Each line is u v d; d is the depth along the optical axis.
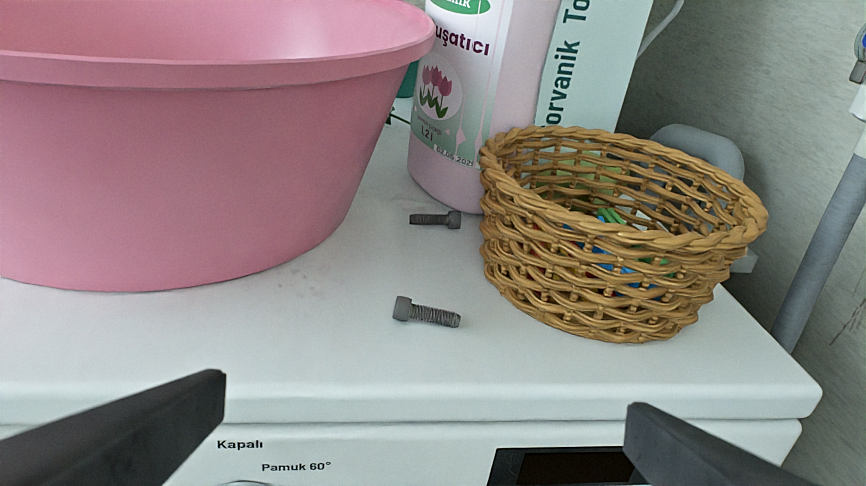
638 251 0.260
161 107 0.217
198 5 0.455
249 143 0.247
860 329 0.378
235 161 0.249
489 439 0.275
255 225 0.285
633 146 0.372
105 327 0.262
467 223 0.396
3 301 0.268
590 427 0.284
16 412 0.231
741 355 0.307
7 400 0.228
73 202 0.239
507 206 0.286
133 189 0.240
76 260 0.264
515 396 0.264
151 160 0.233
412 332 0.288
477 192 0.395
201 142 0.235
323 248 0.344
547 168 0.380
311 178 0.289
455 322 0.291
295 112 0.250
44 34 0.411
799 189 0.431
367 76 0.271
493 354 0.281
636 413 0.128
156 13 0.449
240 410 0.246
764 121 0.468
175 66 0.202
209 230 0.271
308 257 0.334
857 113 0.308
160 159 0.234
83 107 0.210
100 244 0.258
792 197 0.437
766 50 0.469
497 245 0.311
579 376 0.276
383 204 0.404
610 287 0.276
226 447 0.254
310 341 0.272
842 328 0.391
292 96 0.242
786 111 0.446
